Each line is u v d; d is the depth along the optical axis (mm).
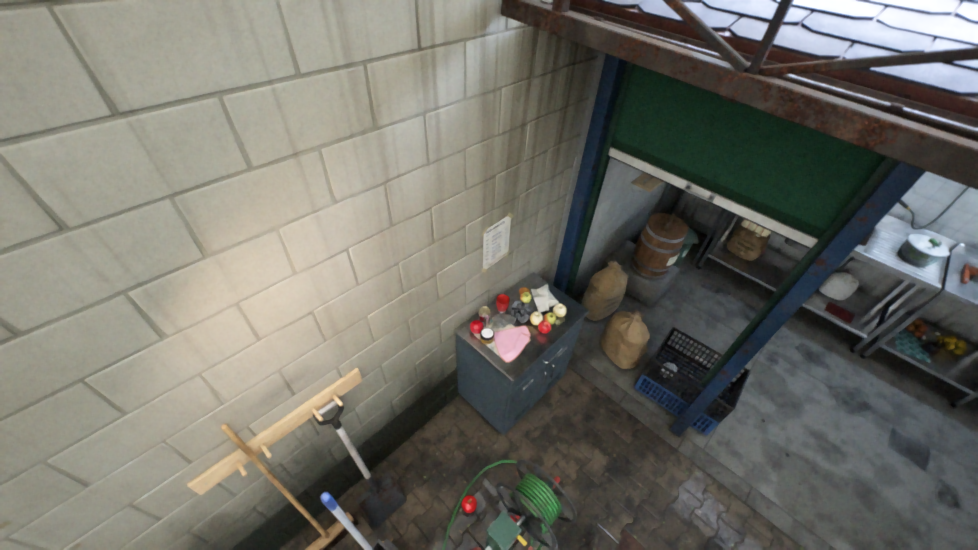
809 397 3268
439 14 1253
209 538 1811
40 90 747
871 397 3307
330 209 1345
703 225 4670
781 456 2910
